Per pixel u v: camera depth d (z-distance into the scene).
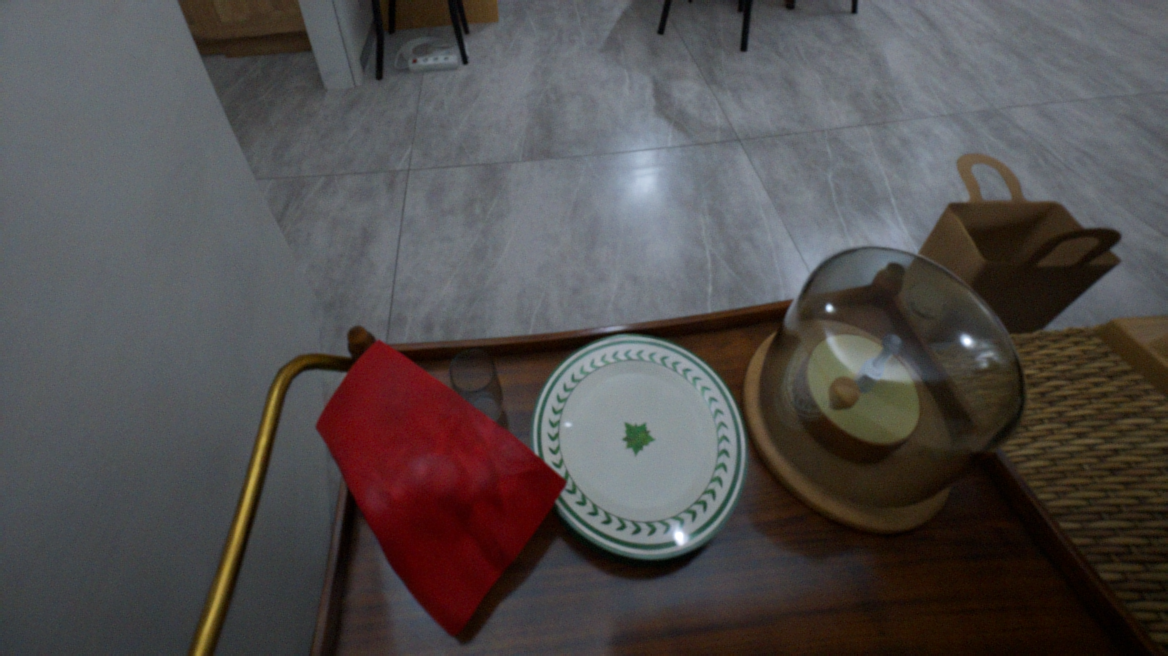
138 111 0.681
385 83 2.317
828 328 0.574
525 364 0.589
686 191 1.740
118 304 0.530
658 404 0.506
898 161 1.779
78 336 0.458
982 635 0.382
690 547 0.393
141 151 0.665
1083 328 0.656
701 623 0.389
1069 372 0.613
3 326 0.383
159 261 0.643
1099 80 2.100
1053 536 0.408
